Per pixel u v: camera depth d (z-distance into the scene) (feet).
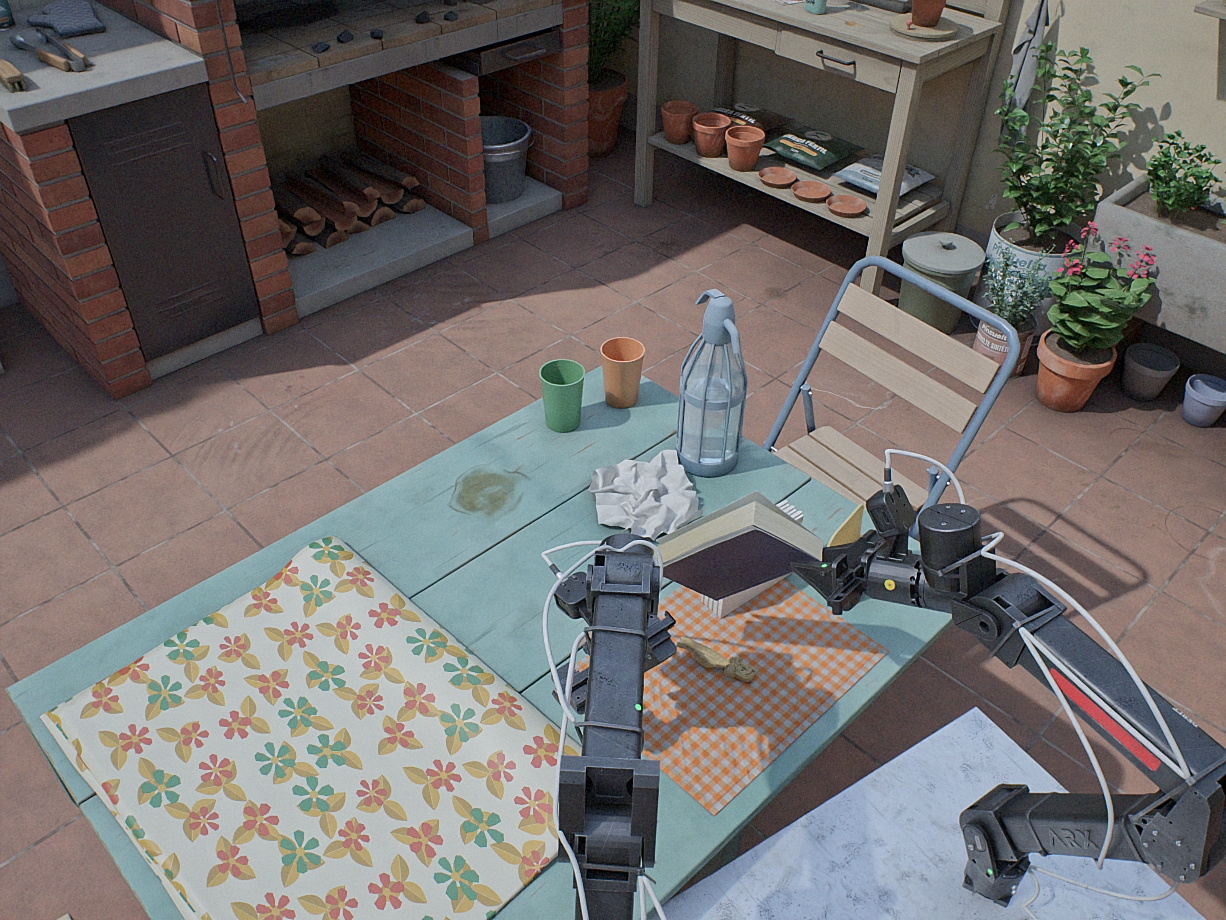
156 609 4.702
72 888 6.177
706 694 4.390
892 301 11.499
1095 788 6.816
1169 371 9.805
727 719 4.294
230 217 9.841
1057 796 3.594
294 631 4.595
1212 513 8.903
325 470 9.154
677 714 4.310
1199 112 9.467
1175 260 9.123
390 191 12.213
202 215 9.629
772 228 12.772
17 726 7.050
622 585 3.354
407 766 4.084
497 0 11.136
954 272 10.347
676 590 4.845
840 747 7.038
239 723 4.224
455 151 11.750
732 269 11.982
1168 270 9.212
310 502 8.832
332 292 11.171
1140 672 7.565
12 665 7.448
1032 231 10.819
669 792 4.033
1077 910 3.933
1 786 6.694
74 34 9.264
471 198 11.926
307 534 5.090
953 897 3.969
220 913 3.603
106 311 9.397
